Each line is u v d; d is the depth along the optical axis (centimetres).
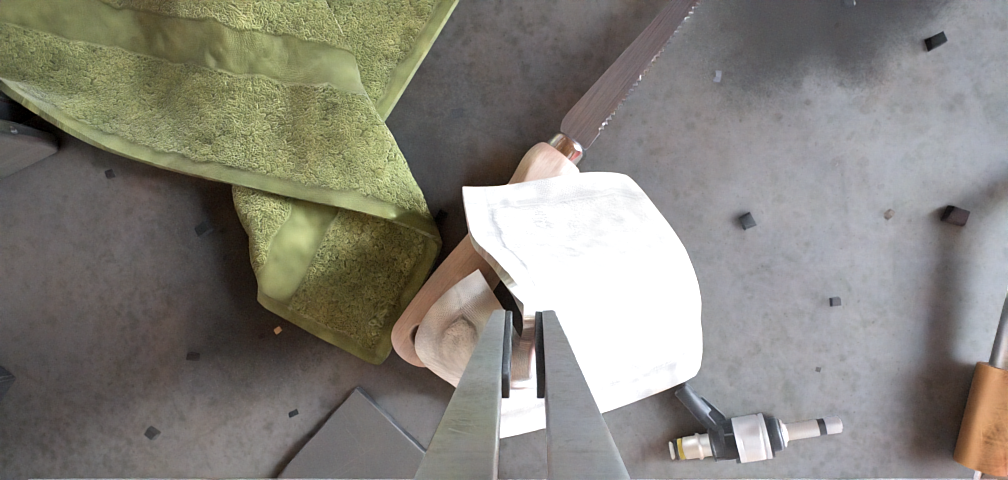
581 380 13.6
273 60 27.1
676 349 27.3
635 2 27.3
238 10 26.4
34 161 29.9
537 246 23.2
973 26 26.2
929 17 26.3
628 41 27.5
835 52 26.6
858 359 27.4
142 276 30.1
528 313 16.8
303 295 28.4
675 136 27.5
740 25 26.9
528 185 25.4
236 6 26.3
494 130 28.2
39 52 28.8
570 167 25.8
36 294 30.6
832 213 27.1
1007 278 26.7
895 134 26.7
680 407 28.2
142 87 28.9
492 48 28.0
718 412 27.2
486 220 24.4
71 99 29.1
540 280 19.5
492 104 28.1
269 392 29.8
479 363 14.2
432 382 29.1
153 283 30.0
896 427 27.4
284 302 28.4
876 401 27.4
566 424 12.1
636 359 27.4
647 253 23.8
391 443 29.0
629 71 26.2
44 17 28.2
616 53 27.5
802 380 27.7
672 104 27.5
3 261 30.6
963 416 26.4
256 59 27.0
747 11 26.9
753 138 27.2
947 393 27.1
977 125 26.4
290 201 27.7
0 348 30.9
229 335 29.8
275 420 29.9
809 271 27.4
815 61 26.7
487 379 13.6
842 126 26.9
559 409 12.5
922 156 26.7
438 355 19.3
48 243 30.4
